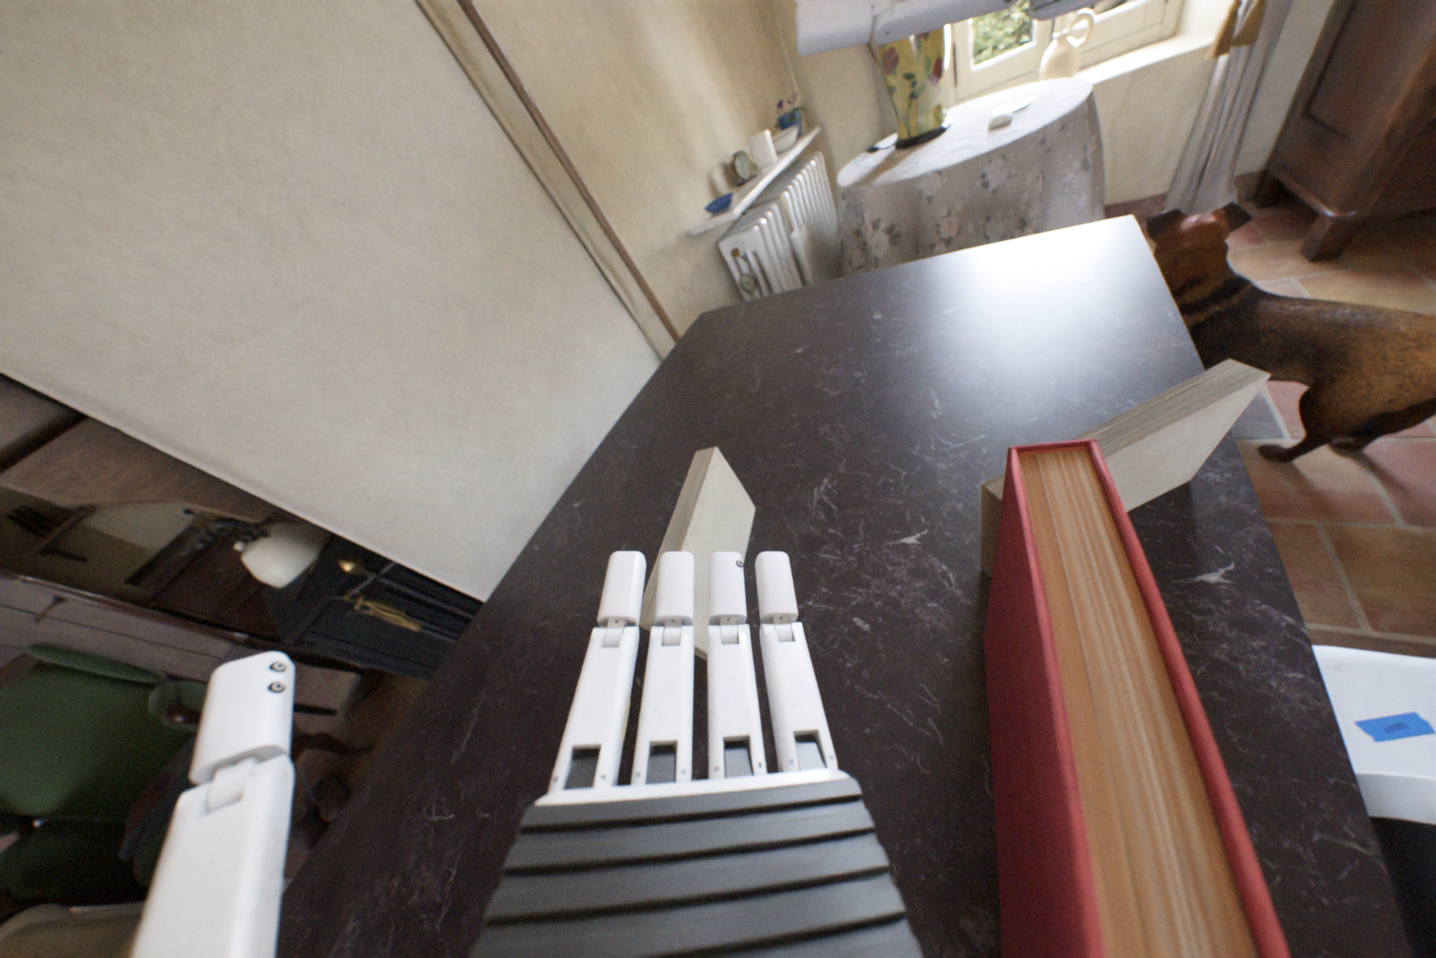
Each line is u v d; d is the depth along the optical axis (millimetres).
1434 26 745
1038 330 435
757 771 94
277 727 82
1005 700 157
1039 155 932
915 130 1177
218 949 52
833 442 458
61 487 372
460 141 607
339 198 490
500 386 698
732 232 1187
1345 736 363
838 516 389
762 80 1416
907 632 294
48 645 1075
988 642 228
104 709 1177
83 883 948
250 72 409
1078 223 1059
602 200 857
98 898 956
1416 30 790
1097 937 58
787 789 80
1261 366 773
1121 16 1338
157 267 369
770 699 118
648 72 941
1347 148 982
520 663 440
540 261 745
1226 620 218
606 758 93
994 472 347
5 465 344
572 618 452
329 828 399
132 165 348
